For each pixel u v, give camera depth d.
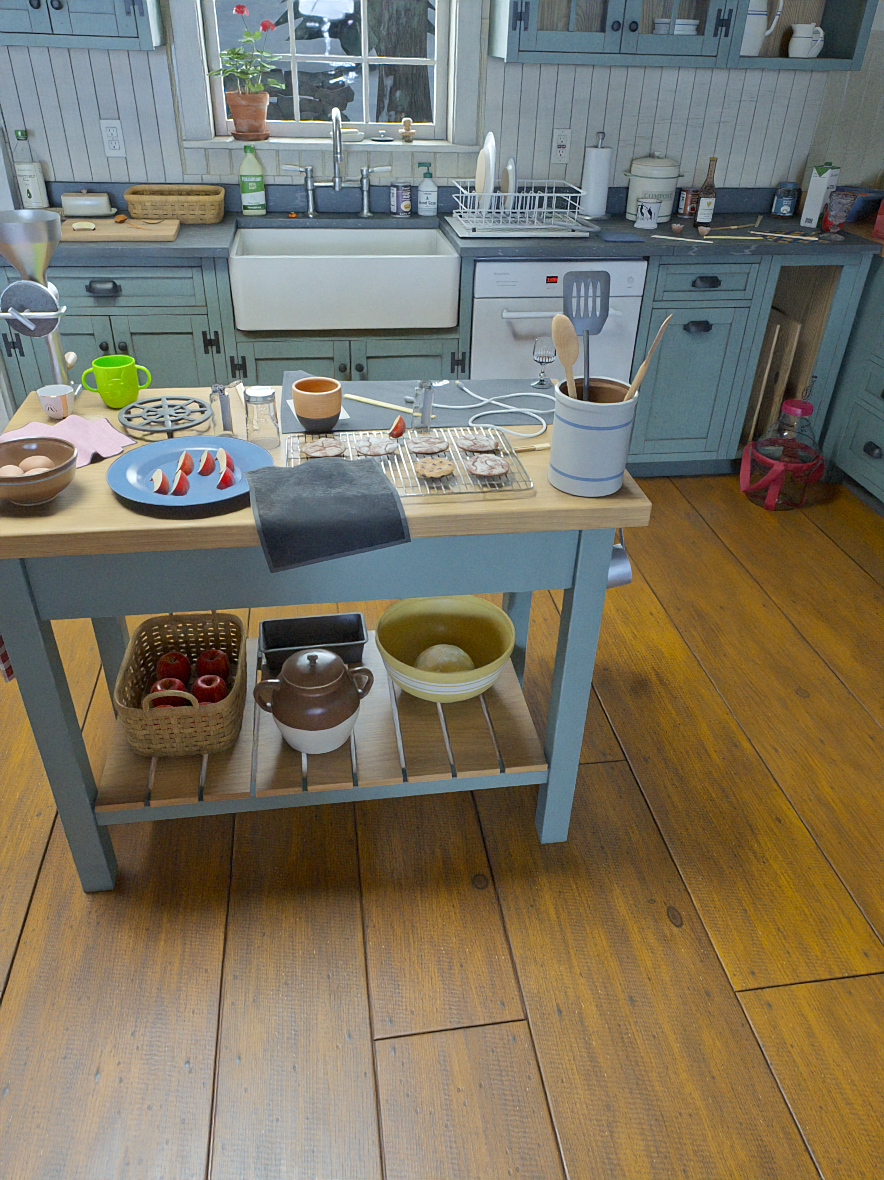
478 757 1.754
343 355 2.930
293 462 1.471
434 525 1.341
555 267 2.862
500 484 1.422
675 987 1.601
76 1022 1.514
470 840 1.876
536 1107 1.416
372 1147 1.359
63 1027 1.506
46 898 1.725
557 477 1.400
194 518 1.294
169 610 1.416
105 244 2.627
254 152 3.085
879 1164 1.362
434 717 1.853
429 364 3.000
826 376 3.258
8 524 1.262
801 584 2.807
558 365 3.058
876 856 1.874
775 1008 1.573
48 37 2.558
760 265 2.981
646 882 1.797
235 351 2.867
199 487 1.366
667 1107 1.422
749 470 3.249
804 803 1.998
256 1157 1.343
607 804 1.976
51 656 1.435
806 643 2.532
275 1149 1.353
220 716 1.686
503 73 3.058
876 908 1.761
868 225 3.274
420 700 1.899
